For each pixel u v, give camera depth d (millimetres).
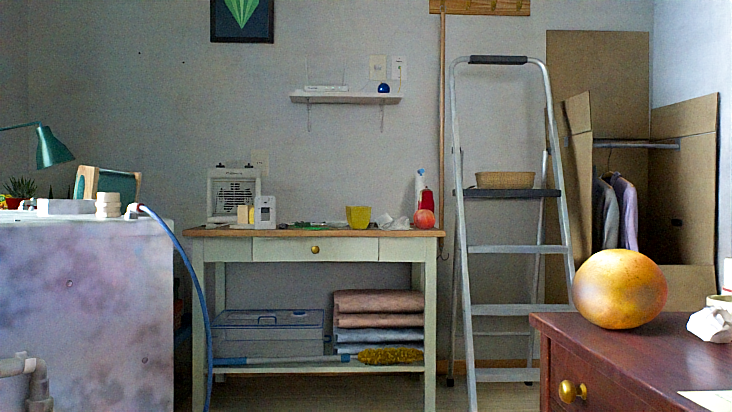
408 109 2868
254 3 2802
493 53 2883
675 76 2724
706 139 2446
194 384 2313
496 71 2885
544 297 2919
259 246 2318
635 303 857
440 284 2893
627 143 2897
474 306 2267
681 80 2676
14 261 569
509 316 2913
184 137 2820
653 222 2851
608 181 2673
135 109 2806
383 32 2855
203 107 2821
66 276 602
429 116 2874
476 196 2372
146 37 2802
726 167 2365
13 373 546
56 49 2783
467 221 2893
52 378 594
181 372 2827
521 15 2874
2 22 2562
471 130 2885
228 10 2797
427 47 2867
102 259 626
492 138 2891
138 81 2804
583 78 2891
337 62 2847
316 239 2328
